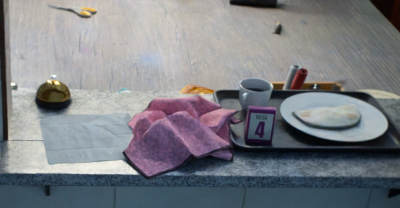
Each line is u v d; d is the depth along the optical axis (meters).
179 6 3.234
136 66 2.686
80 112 1.810
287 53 2.880
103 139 1.707
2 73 1.596
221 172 1.624
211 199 1.802
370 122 1.835
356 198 1.839
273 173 1.635
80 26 2.967
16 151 1.640
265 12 3.244
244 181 1.626
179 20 3.095
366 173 1.662
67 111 1.810
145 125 1.659
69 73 2.600
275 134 1.780
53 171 1.582
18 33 2.866
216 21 3.114
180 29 3.012
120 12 3.126
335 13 3.293
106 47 2.811
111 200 1.778
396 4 4.775
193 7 3.235
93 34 2.908
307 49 2.927
